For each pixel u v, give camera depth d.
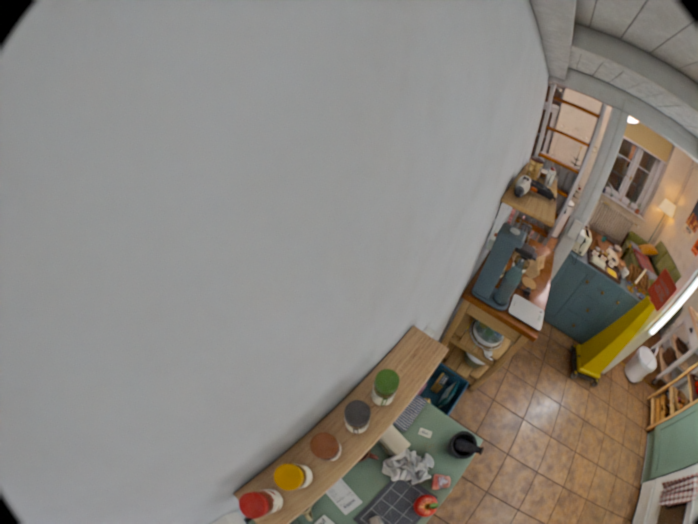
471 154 0.343
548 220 0.741
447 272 0.612
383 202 0.216
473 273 1.256
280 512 0.276
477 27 0.174
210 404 0.161
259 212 0.125
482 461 1.226
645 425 0.948
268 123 0.101
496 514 0.913
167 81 0.056
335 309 0.245
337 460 0.359
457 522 0.928
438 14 0.128
